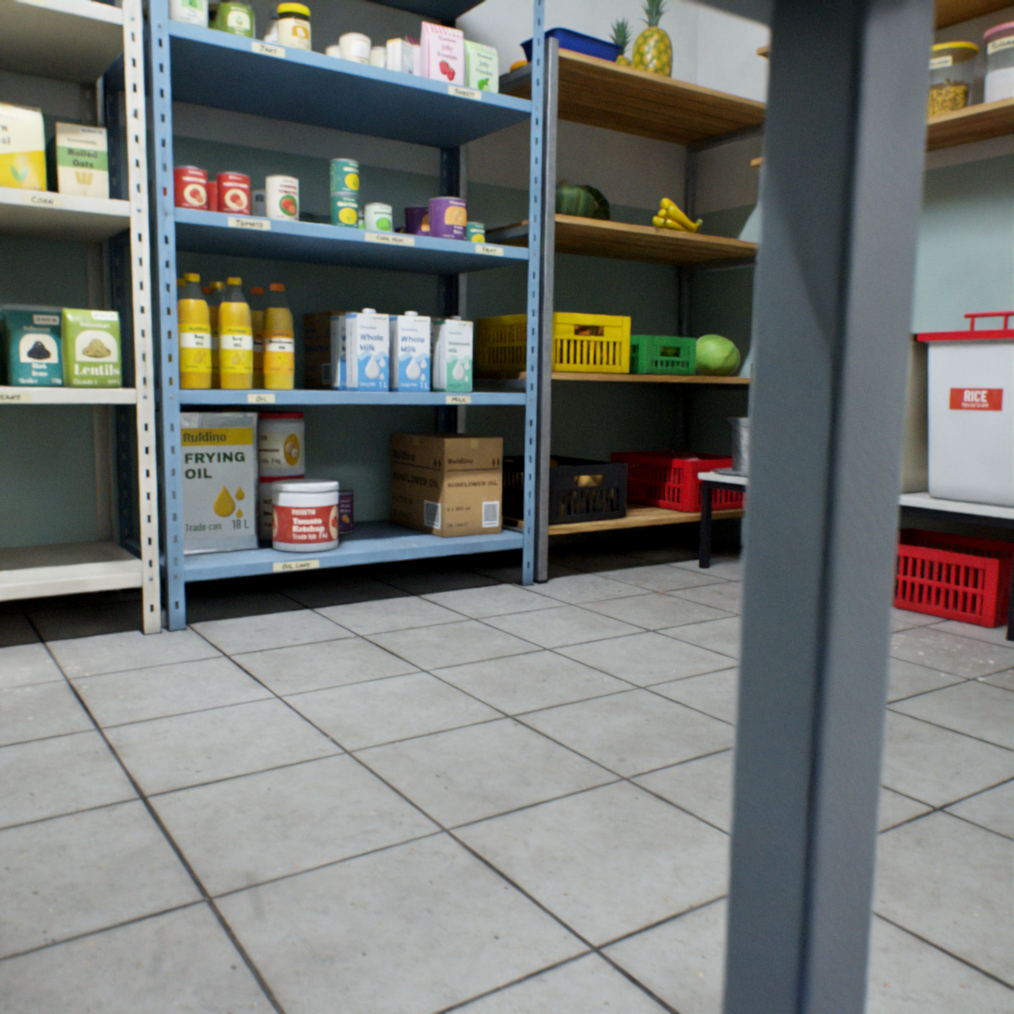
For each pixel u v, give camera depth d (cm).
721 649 204.7
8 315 200.6
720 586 269.5
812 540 27.8
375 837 117.7
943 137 256.6
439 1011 85.4
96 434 243.7
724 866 112.1
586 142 321.3
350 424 284.5
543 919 100.3
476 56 251.6
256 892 104.7
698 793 132.0
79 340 196.5
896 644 211.2
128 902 102.3
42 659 189.4
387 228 239.3
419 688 175.2
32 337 201.3
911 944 97.1
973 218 262.6
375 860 112.1
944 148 268.5
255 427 235.2
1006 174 254.4
